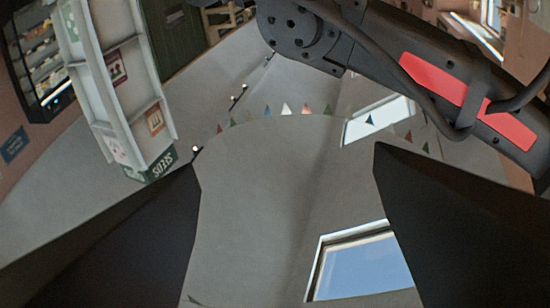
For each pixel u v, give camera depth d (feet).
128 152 2.980
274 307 12.022
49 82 9.691
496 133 0.516
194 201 0.246
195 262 11.741
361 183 15.424
